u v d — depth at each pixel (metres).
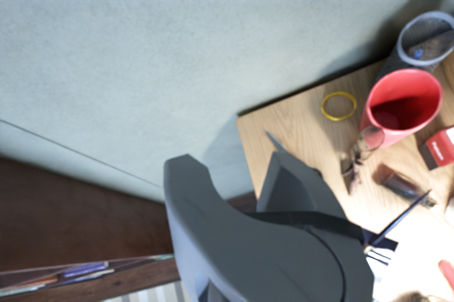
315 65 0.450
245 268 0.083
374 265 0.413
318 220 0.102
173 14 0.297
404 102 0.406
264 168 0.494
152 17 0.294
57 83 0.349
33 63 0.314
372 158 0.447
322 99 0.478
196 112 0.493
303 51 0.409
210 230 0.091
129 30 0.302
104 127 0.464
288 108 0.493
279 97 0.518
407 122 0.414
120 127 0.476
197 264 0.096
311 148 0.475
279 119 0.495
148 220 0.903
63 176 0.589
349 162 0.456
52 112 0.398
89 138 0.485
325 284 0.084
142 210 0.882
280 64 0.423
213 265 0.082
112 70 0.349
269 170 0.164
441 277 0.407
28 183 0.503
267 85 0.469
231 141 0.659
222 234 0.091
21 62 0.310
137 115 0.455
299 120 0.485
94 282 1.448
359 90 0.462
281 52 0.398
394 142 0.408
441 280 0.407
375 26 0.401
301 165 0.141
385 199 0.436
